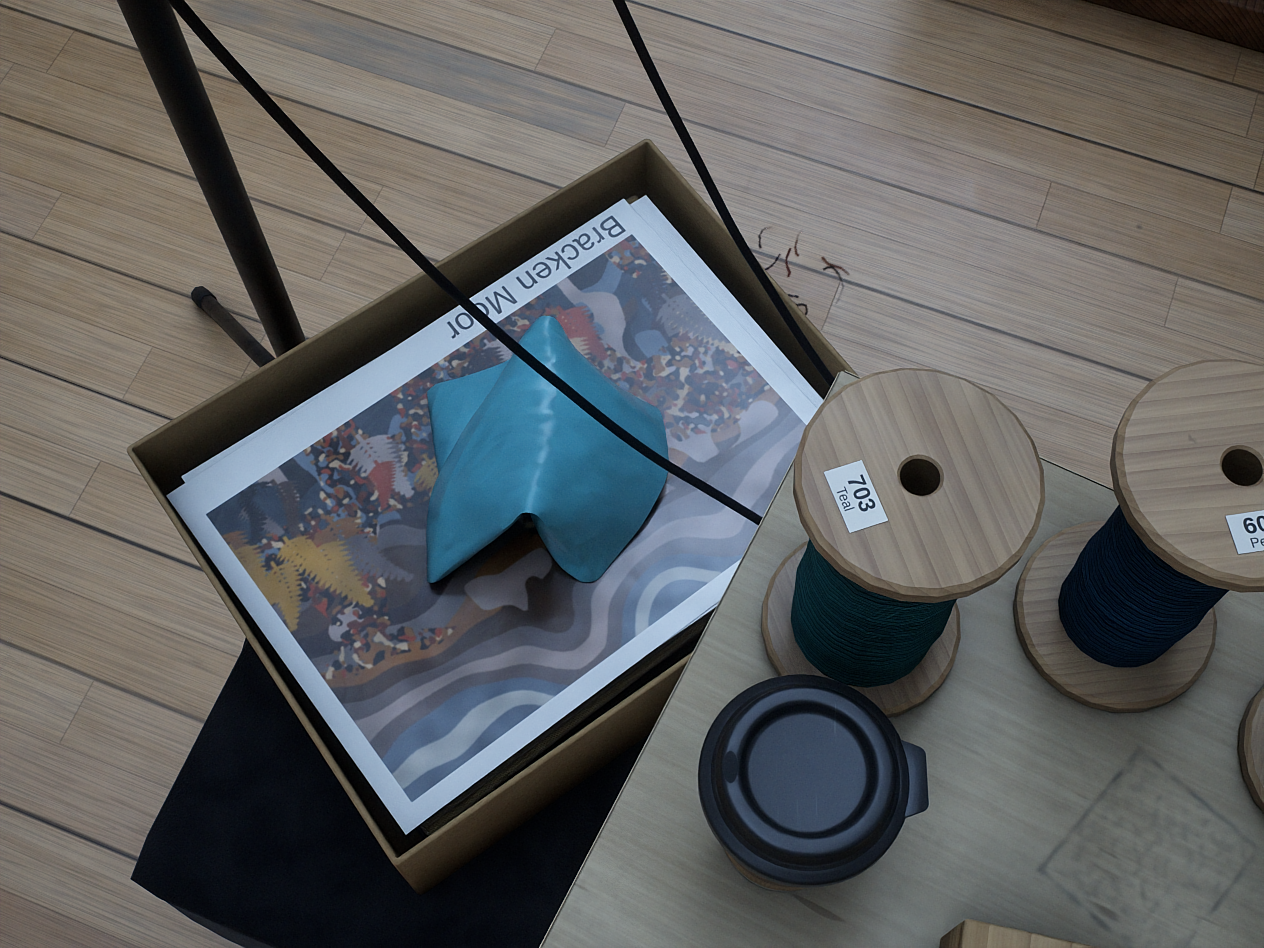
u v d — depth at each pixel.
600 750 0.976
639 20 1.687
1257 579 0.474
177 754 1.355
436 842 0.900
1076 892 0.581
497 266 1.100
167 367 1.513
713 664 0.618
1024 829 0.591
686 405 1.036
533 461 0.921
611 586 0.983
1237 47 1.670
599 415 0.850
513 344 0.802
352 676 0.959
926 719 0.609
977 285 1.548
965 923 0.531
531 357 0.812
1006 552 0.477
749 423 1.030
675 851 0.588
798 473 0.489
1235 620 0.625
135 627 1.403
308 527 1.001
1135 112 1.635
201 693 1.377
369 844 1.000
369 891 0.988
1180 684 0.604
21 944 1.289
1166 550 0.479
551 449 0.929
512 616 0.975
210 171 0.918
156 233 1.576
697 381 1.044
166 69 0.832
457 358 1.051
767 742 0.503
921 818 0.593
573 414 0.951
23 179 1.604
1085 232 1.573
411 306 1.071
